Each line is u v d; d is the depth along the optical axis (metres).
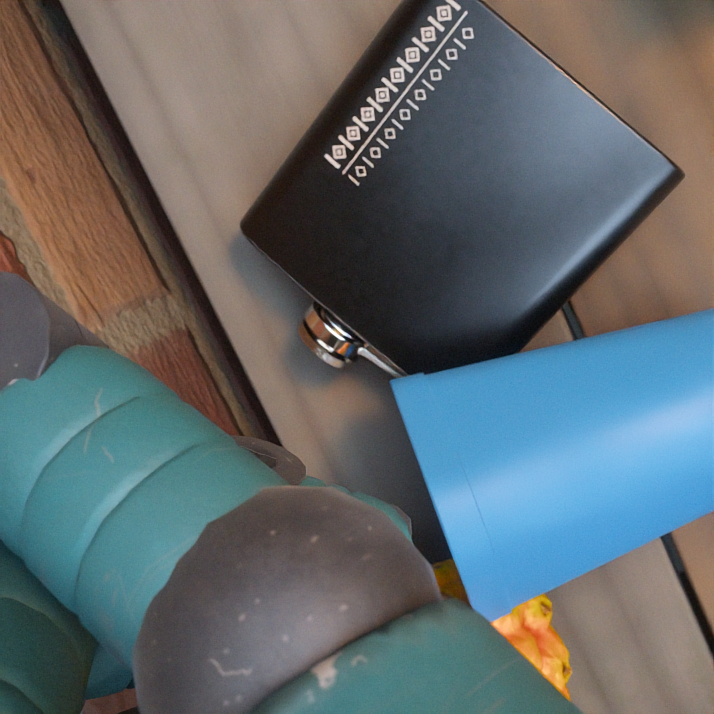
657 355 0.227
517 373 0.233
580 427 0.217
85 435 0.064
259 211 0.264
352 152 0.250
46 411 0.065
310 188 0.256
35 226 0.251
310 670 0.050
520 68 0.232
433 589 0.060
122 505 0.060
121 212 0.301
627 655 0.299
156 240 0.317
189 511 0.060
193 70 0.278
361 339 0.275
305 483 0.110
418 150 0.244
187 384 0.297
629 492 0.216
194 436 0.065
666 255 0.262
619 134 0.232
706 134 0.251
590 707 0.307
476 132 0.239
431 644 0.052
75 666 0.071
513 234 0.245
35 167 0.263
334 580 0.054
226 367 0.329
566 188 0.239
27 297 0.071
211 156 0.284
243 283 0.293
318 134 0.253
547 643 0.258
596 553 0.229
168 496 0.060
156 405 0.066
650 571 0.289
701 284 0.262
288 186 0.258
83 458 0.063
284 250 0.262
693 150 0.253
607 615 0.296
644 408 0.218
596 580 0.294
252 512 0.058
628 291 0.267
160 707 0.054
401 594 0.056
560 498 0.213
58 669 0.067
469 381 0.235
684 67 0.248
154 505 0.060
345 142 0.250
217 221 0.289
